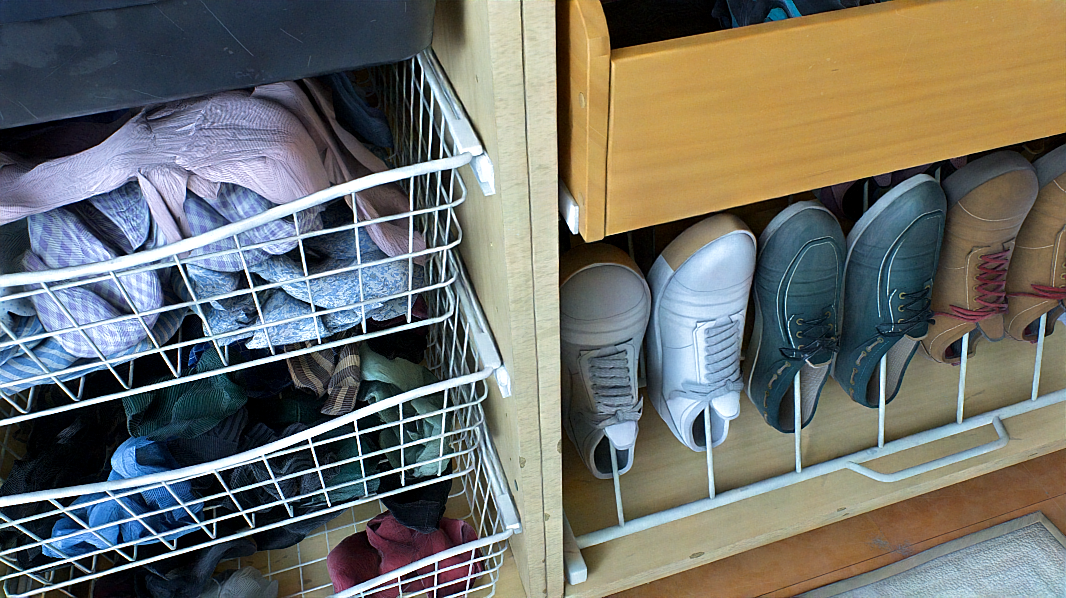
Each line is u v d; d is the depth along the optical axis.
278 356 0.570
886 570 0.960
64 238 0.528
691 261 0.754
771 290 0.812
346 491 0.700
